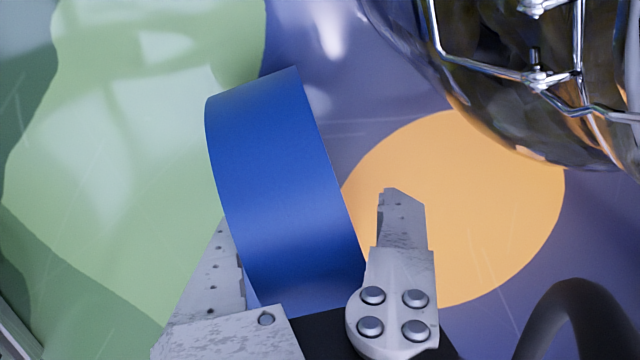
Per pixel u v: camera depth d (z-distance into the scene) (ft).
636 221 1.034
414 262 0.405
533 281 1.082
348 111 0.798
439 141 0.854
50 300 0.907
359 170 0.861
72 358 0.994
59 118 0.731
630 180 0.970
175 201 0.837
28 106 0.715
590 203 0.986
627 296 1.165
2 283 0.871
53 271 0.874
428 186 0.901
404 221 0.523
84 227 0.836
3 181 0.770
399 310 0.358
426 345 0.330
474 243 0.994
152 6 0.670
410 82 0.788
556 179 0.939
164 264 0.903
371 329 0.337
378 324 0.341
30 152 0.752
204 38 0.703
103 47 0.688
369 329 0.337
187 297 0.428
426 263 0.403
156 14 0.676
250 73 0.741
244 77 0.743
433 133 0.844
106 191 0.807
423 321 0.348
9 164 0.757
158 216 0.847
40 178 0.777
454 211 0.942
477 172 0.902
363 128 0.819
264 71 0.742
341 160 0.844
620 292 1.152
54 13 0.655
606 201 0.990
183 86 0.735
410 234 0.498
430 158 0.870
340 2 0.706
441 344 0.359
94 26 0.672
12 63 0.680
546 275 1.078
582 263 1.077
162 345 0.360
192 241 0.886
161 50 0.703
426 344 0.329
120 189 0.809
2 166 0.756
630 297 1.169
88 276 0.892
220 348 0.347
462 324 1.121
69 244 0.850
